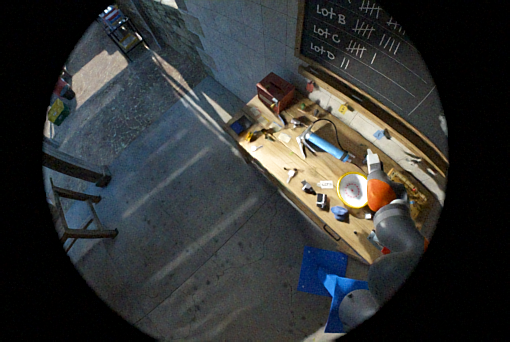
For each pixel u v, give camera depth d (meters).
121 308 1.741
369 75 0.783
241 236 1.863
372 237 0.941
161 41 3.075
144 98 2.782
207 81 2.676
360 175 1.032
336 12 0.673
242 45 1.451
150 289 1.796
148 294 1.778
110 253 2.001
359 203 0.991
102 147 2.591
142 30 3.582
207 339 1.541
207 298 1.695
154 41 3.319
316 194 1.081
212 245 1.874
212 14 1.401
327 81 0.971
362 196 1.019
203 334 1.566
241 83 2.046
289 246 1.758
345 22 0.679
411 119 0.756
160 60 3.056
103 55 3.548
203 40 1.920
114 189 2.298
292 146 1.210
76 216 2.256
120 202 2.217
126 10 3.485
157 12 2.317
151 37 3.397
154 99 2.735
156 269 1.866
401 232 0.481
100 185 2.299
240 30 1.310
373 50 0.678
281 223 1.846
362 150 1.124
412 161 0.888
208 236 1.913
